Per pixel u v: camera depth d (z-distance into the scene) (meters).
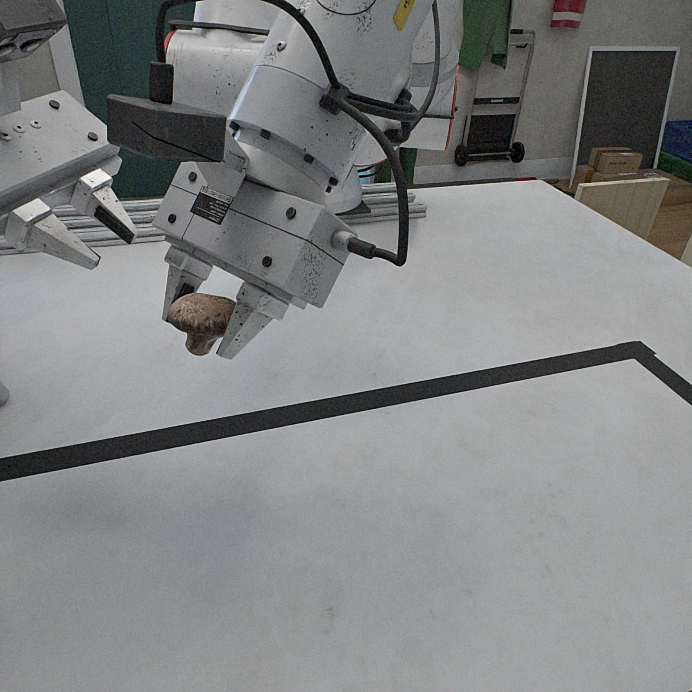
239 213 0.326
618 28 3.062
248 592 0.389
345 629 0.371
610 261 0.841
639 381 0.604
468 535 0.435
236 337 0.324
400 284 0.755
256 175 0.311
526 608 0.388
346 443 0.510
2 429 0.505
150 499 0.449
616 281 0.789
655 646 0.371
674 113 3.495
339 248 0.307
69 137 0.344
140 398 0.547
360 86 0.316
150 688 0.337
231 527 0.431
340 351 0.624
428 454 0.503
